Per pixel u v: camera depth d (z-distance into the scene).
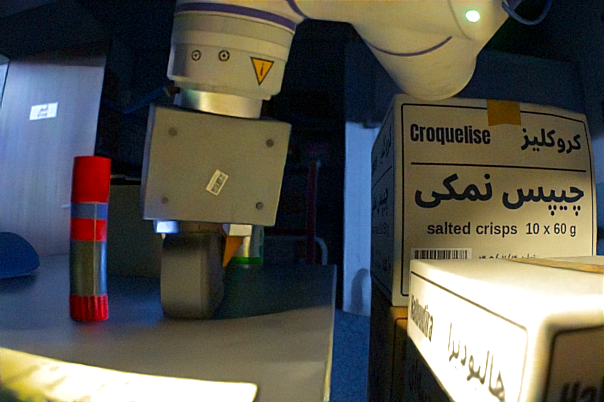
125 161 3.563
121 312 0.311
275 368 0.201
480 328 0.218
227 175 0.334
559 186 0.491
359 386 1.521
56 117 2.305
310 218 1.197
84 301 0.267
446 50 0.320
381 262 0.627
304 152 4.223
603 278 0.217
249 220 0.352
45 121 2.312
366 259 2.524
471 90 2.475
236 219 0.347
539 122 0.499
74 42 3.218
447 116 0.509
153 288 0.456
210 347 0.233
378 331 0.611
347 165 2.571
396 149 0.512
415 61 0.330
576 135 0.495
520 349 0.162
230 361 0.209
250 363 0.207
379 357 0.571
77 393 0.139
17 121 2.336
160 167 0.311
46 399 0.126
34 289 0.367
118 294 0.396
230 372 0.191
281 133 0.341
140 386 0.159
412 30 0.275
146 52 4.451
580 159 0.491
